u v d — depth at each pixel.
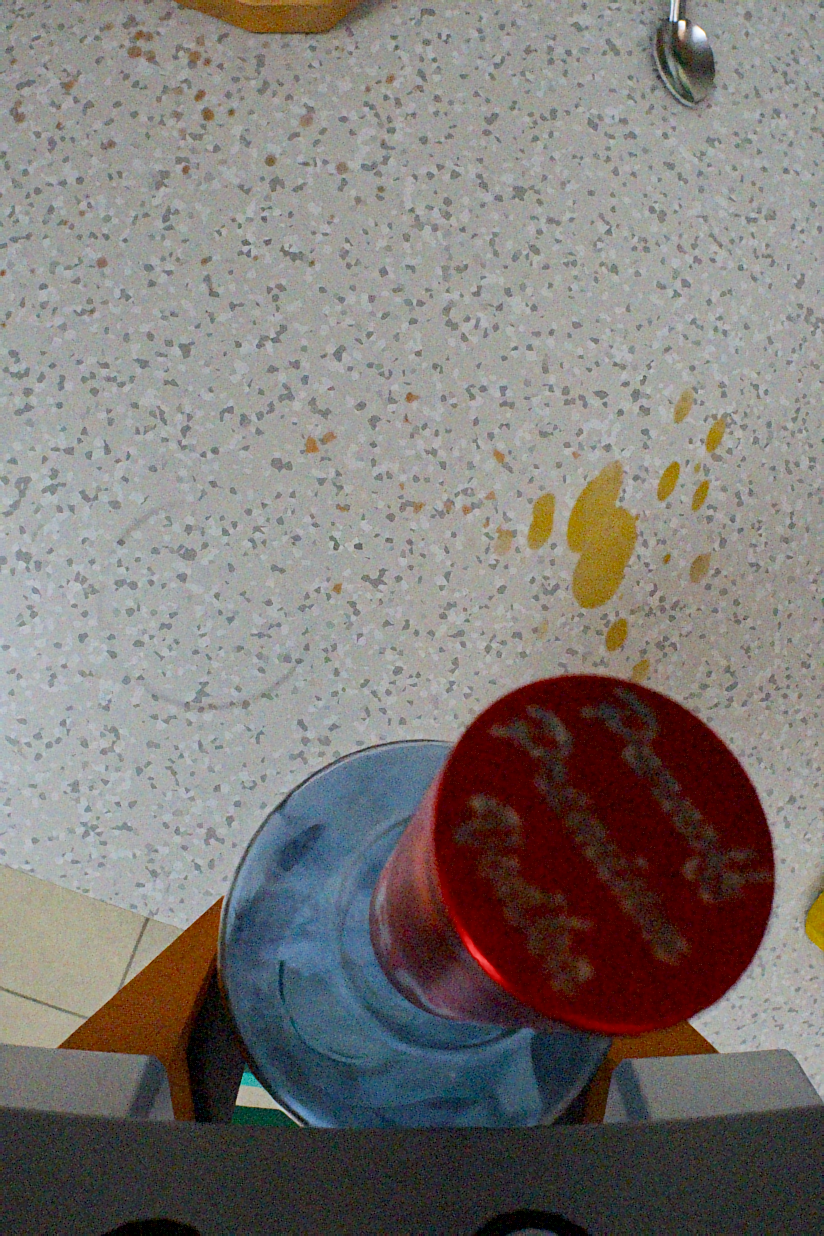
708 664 0.232
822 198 0.218
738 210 0.214
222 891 0.216
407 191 0.198
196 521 0.201
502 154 0.200
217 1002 0.080
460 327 0.205
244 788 0.213
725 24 0.205
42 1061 0.060
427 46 0.192
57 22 0.175
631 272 0.211
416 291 0.202
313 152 0.192
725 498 0.225
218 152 0.188
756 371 0.222
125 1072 0.060
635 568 0.224
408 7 0.190
